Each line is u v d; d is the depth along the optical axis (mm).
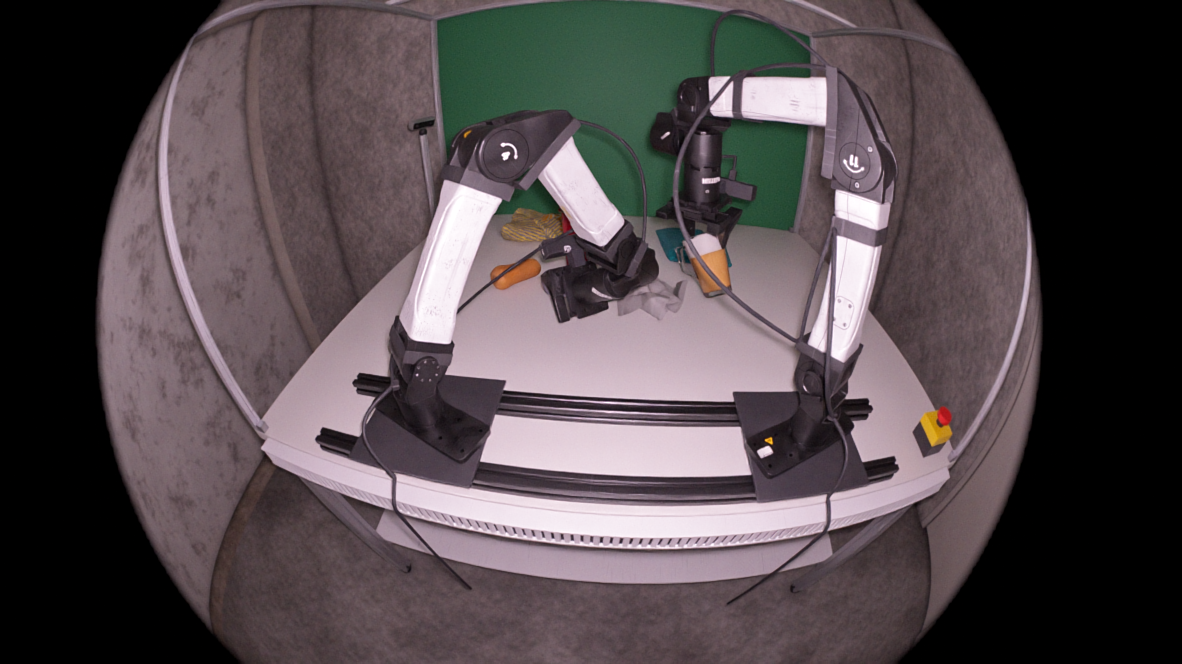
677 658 696
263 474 1170
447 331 424
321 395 581
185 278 312
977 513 363
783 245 1110
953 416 780
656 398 577
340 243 1712
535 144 366
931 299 1016
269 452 458
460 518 420
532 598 906
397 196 1533
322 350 694
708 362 643
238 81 765
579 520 412
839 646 519
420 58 1149
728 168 1148
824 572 666
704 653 693
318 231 1529
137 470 305
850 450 405
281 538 928
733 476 413
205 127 687
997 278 506
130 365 427
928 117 753
